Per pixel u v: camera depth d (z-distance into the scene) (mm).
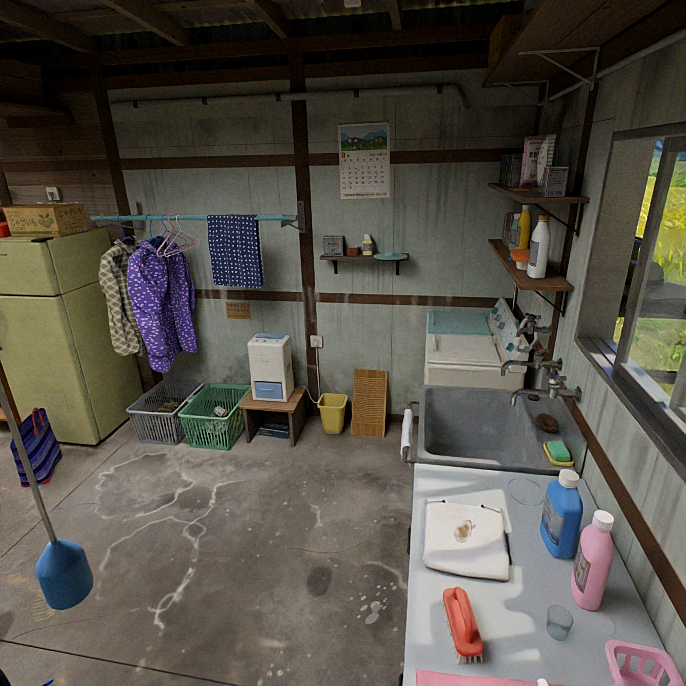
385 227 2728
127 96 2709
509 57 1618
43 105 2665
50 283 2566
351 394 3207
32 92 2595
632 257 2131
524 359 2042
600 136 1461
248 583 2025
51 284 2571
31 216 2614
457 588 1003
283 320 3087
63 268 2650
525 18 1569
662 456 1004
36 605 1947
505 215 2482
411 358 3023
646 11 1129
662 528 990
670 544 956
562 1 1040
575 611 1032
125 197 2952
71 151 2905
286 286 2989
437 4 2328
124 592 1997
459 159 2512
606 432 1307
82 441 2988
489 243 2547
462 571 1124
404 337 2975
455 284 2782
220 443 2995
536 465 1516
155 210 2952
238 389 3266
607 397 1312
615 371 1343
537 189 1875
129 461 2878
